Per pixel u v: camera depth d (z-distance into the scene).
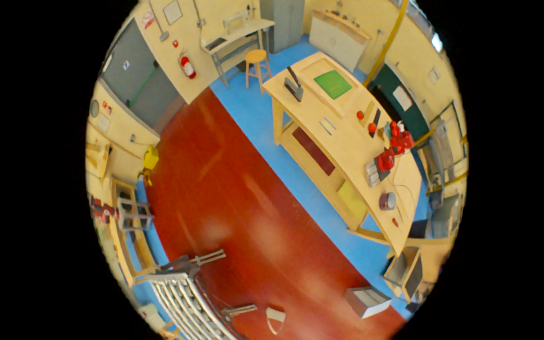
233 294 0.979
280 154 1.503
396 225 0.445
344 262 1.096
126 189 1.052
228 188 1.387
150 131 1.324
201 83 1.751
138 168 1.313
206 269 1.067
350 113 0.682
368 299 0.616
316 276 1.069
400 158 0.583
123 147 0.797
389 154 0.473
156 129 1.491
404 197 0.500
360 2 0.822
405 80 1.054
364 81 1.969
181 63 1.100
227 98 1.776
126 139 0.827
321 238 1.214
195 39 1.072
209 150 1.526
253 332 0.727
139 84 0.727
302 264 1.129
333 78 0.769
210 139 1.572
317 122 0.656
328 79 0.762
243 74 1.938
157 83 1.047
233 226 1.262
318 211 1.307
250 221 1.283
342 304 0.863
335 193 1.169
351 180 0.564
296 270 1.108
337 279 1.027
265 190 1.383
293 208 1.324
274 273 1.100
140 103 0.913
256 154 1.505
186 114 1.729
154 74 0.902
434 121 0.769
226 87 1.854
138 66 0.540
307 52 2.174
